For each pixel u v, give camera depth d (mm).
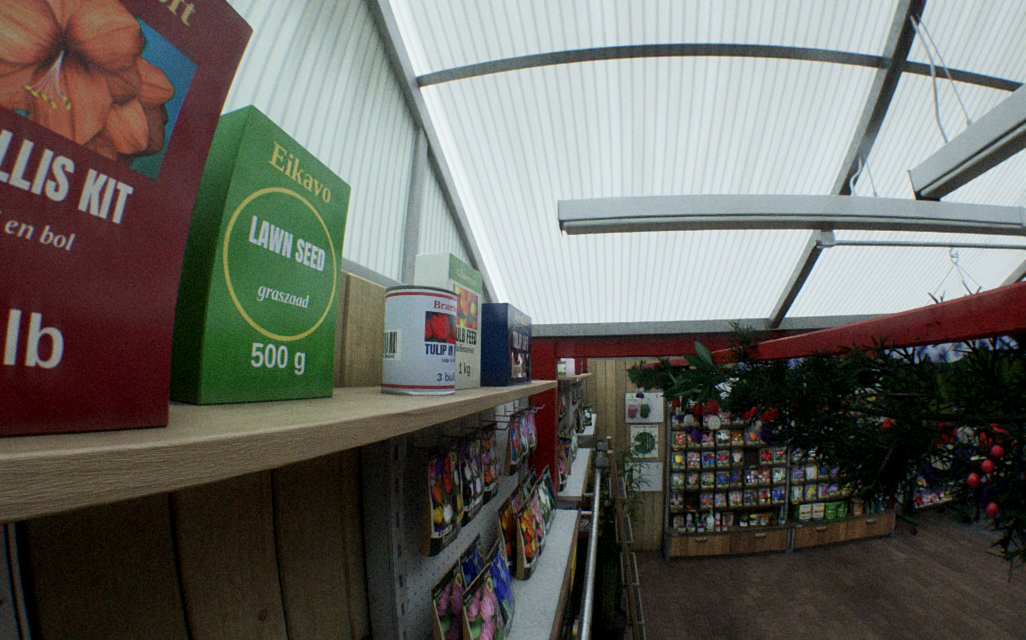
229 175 198
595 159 875
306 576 357
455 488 592
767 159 798
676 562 3729
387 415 230
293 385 261
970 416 223
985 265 892
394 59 652
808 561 3203
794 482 3719
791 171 810
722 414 4080
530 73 717
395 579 457
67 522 141
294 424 155
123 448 77
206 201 198
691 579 3318
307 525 376
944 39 454
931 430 248
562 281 1262
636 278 1212
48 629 108
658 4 571
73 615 125
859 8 476
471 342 590
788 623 2288
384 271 665
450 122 826
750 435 3960
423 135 787
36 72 56
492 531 1004
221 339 195
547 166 907
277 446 140
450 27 645
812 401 495
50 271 69
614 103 752
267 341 236
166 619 188
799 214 672
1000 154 325
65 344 74
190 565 225
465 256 1086
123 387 93
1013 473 159
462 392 470
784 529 3537
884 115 597
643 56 655
